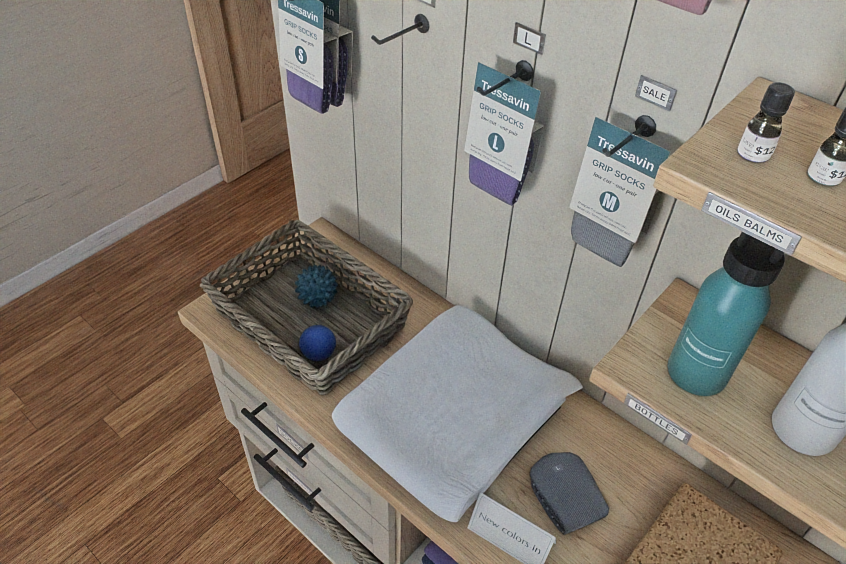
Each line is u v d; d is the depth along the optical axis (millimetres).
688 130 843
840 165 613
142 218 2657
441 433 1113
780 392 849
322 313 1355
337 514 1441
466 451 1086
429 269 1370
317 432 1190
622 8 817
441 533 1076
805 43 707
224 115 2646
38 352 2275
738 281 721
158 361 2263
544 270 1150
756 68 752
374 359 1291
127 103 2385
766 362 878
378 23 1100
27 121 2161
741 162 652
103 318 2375
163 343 2311
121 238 2630
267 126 2839
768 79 749
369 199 1380
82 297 2435
